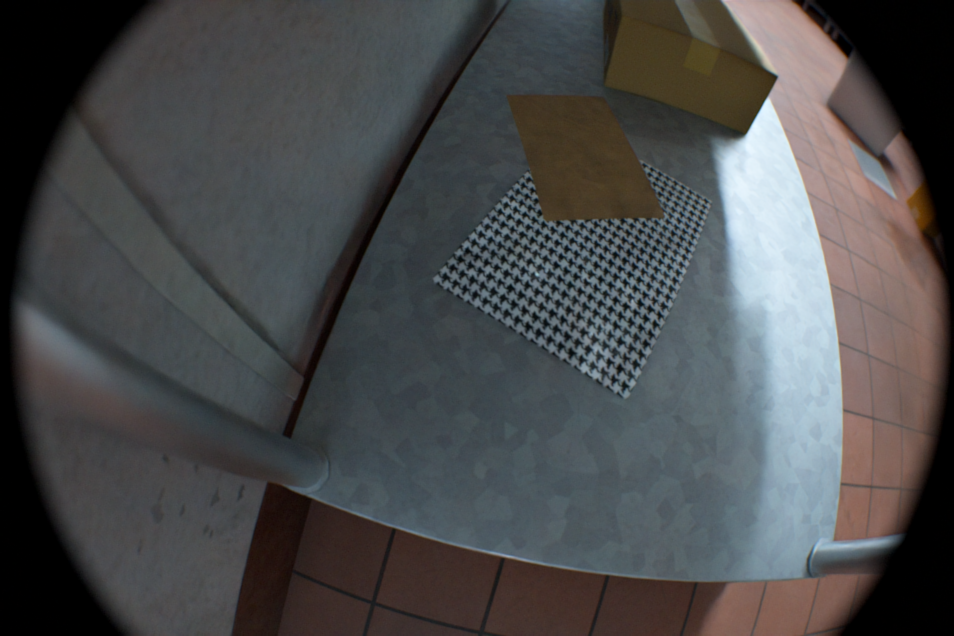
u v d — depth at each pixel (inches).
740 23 21.24
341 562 19.72
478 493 13.97
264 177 11.36
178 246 8.51
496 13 32.57
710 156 21.51
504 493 13.99
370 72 15.46
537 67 24.33
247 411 13.62
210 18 6.22
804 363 16.16
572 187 19.49
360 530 20.55
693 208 19.45
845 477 21.30
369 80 15.68
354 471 14.12
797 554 12.47
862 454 21.92
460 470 14.28
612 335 16.44
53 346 3.09
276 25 8.67
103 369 4.12
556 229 18.43
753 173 21.30
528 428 14.95
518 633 18.38
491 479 14.18
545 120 21.68
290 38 9.58
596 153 20.64
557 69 24.35
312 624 17.98
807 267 18.54
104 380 4.13
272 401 15.41
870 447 22.10
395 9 14.94
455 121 21.48
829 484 13.68
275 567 17.01
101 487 6.46
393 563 19.89
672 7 20.25
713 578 12.44
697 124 22.83
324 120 13.59
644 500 13.86
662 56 20.10
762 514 13.39
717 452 14.55
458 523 13.52
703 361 16.12
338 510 20.93
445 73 25.11
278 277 13.98
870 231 31.92
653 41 19.33
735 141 22.52
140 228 6.91
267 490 15.70
